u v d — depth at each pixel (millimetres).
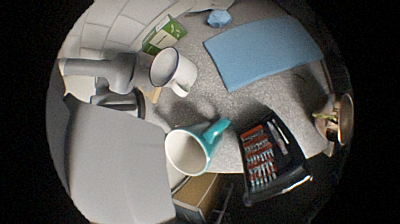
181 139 179
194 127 137
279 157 86
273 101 141
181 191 674
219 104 193
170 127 264
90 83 280
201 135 122
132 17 146
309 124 99
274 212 650
